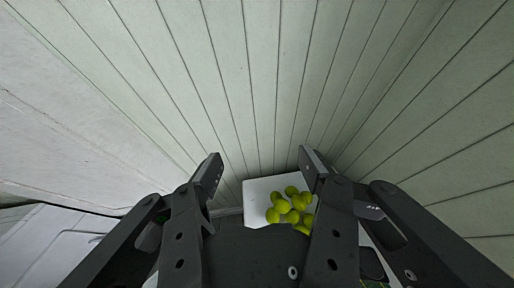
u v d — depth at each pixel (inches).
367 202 2.10
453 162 12.12
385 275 11.30
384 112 17.48
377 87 16.72
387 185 2.05
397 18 11.49
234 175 29.26
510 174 9.49
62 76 10.31
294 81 14.54
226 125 17.96
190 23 9.90
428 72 12.79
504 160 9.63
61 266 22.97
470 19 10.07
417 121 14.22
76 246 25.15
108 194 18.07
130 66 11.39
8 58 8.02
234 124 18.17
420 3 10.93
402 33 12.44
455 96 11.39
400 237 2.05
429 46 12.44
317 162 2.91
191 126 17.25
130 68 11.50
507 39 8.83
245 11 9.82
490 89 9.72
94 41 9.90
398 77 15.32
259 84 14.22
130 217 2.21
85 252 26.24
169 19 9.59
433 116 12.94
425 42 12.66
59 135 9.80
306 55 12.74
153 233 2.63
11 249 19.36
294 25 10.86
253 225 18.77
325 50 12.62
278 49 12.09
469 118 10.85
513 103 8.97
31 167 12.22
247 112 16.81
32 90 8.73
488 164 10.32
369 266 11.42
